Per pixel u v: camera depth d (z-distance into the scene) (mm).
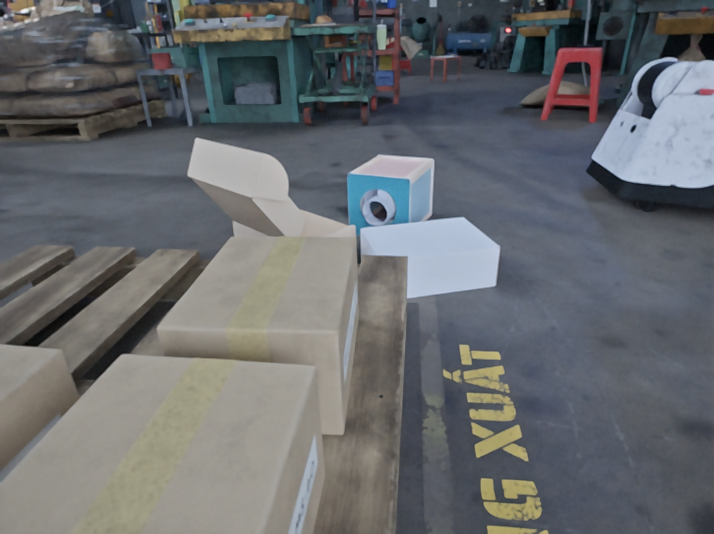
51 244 1462
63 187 2056
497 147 2548
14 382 424
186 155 2580
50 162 2515
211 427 368
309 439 414
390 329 749
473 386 817
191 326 501
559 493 622
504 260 1270
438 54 14655
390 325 759
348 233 1236
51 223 1638
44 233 1551
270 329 492
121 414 384
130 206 1787
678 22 3387
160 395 403
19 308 842
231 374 426
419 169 1400
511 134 2869
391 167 1452
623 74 6516
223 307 535
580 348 907
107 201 1853
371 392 616
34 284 1103
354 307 689
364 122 3305
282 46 3294
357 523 450
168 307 1092
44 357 458
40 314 821
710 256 1257
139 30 4869
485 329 974
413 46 7198
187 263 1006
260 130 3245
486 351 906
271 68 3797
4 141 3130
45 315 823
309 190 1913
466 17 14271
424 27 13771
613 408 760
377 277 913
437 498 620
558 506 605
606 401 775
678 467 654
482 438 711
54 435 365
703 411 749
